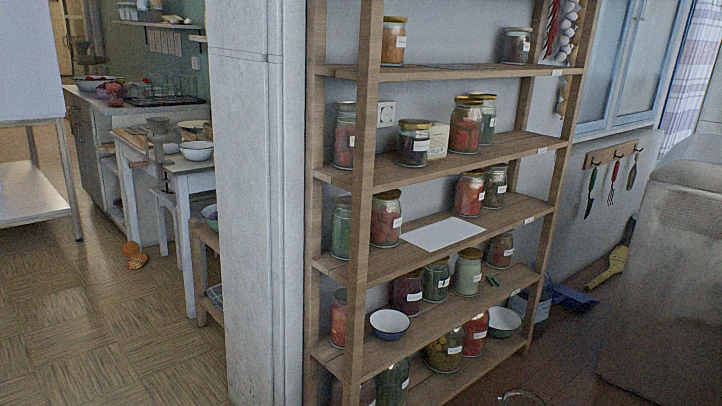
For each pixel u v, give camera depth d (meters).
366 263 1.168
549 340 2.207
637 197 3.250
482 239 1.523
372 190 1.106
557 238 2.520
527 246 2.300
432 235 1.500
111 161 2.944
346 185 1.122
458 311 1.638
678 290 1.683
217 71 1.313
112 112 2.544
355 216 1.117
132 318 2.199
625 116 2.796
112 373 1.853
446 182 1.691
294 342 1.395
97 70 4.718
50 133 5.496
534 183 2.154
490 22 1.591
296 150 1.196
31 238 2.921
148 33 3.466
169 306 2.306
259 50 1.127
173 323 2.179
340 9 1.174
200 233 1.942
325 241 1.374
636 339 1.814
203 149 2.034
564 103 2.024
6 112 2.468
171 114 2.760
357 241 1.130
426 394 1.696
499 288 1.804
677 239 1.647
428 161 1.352
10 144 4.952
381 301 1.640
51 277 2.502
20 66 2.452
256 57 1.143
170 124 2.773
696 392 1.726
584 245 2.828
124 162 2.571
